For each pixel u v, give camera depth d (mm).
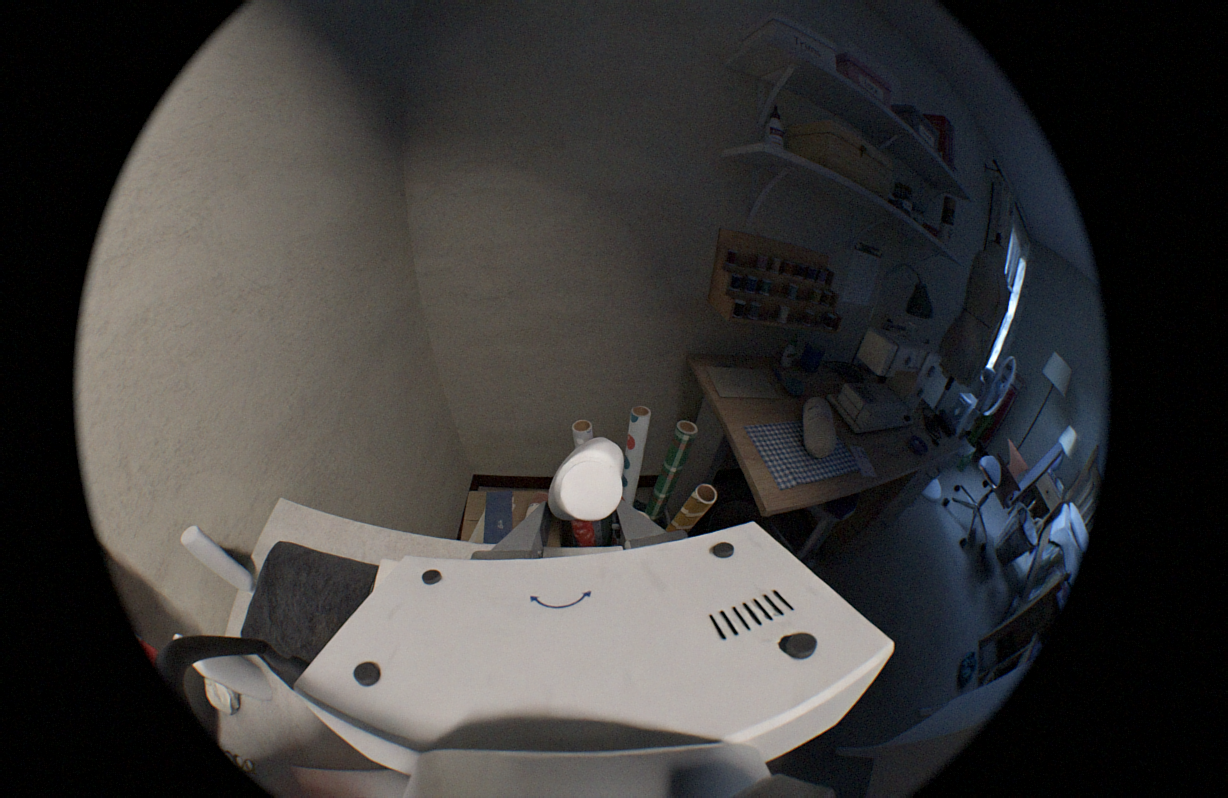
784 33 239
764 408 746
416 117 505
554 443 1228
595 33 403
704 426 920
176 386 107
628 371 1034
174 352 101
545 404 1106
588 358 998
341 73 216
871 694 375
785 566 57
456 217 704
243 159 127
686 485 1059
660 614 53
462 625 51
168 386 93
